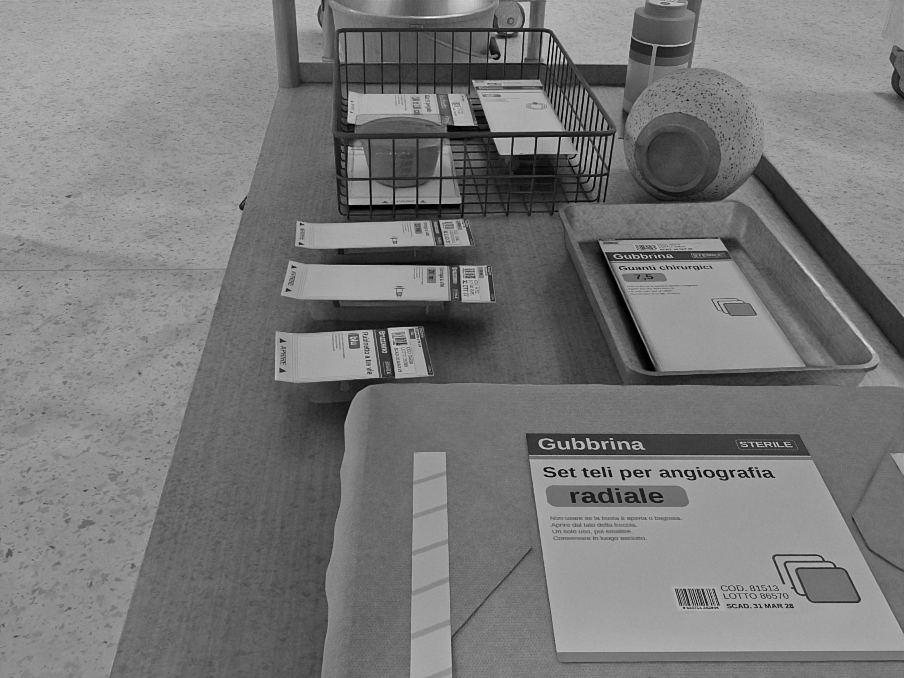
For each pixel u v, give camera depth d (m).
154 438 1.168
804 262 0.961
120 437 1.168
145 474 1.112
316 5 2.943
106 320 1.391
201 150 1.942
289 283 0.837
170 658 0.539
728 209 0.986
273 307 0.862
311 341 0.765
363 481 0.538
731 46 2.678
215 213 1.698
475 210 1.044
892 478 0.551
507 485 0.540
